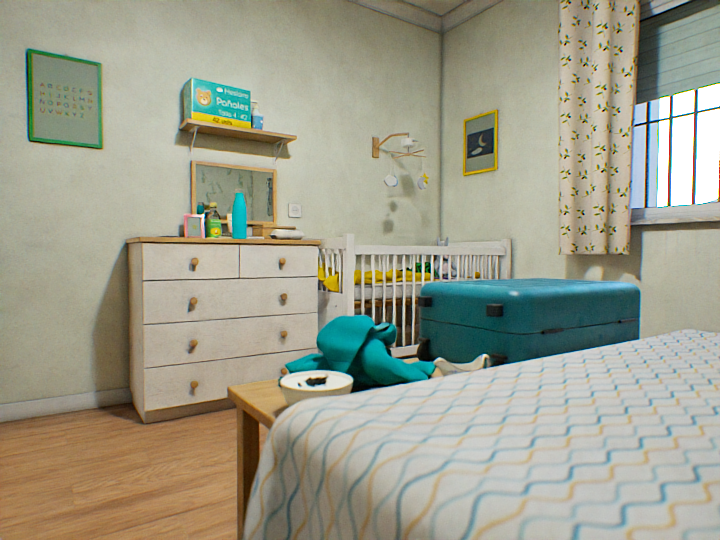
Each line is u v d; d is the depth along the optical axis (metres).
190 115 2.458
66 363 2.311
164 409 2.198
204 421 2.187
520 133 3.023
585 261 2.671
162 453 1.834
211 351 2.262
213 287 2.259
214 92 2.509
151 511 1.420
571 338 1.243
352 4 3.156
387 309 3.304
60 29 2.260
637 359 1.070
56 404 2.283
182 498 1.496
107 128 2.381
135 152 2.454
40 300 2.246
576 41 2.512
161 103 2.517
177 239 2.152
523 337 1.149
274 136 2.700
